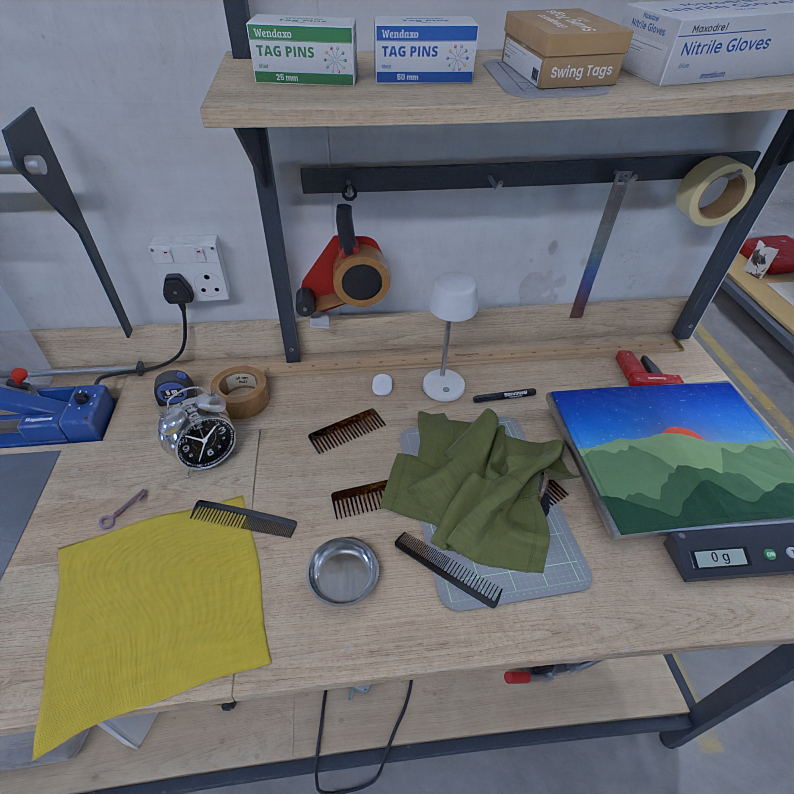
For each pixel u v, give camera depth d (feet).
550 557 2.662
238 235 3.241
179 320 3.634
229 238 3.249
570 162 2.991
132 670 2.273
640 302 3.832
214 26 2.512
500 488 2.746
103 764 3.872
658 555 2.697
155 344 3.612
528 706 4.154
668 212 3.461
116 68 2.589
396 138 2.941
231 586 2.538
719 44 2.117
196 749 3.931
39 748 2.090
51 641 2.357
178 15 2.472
